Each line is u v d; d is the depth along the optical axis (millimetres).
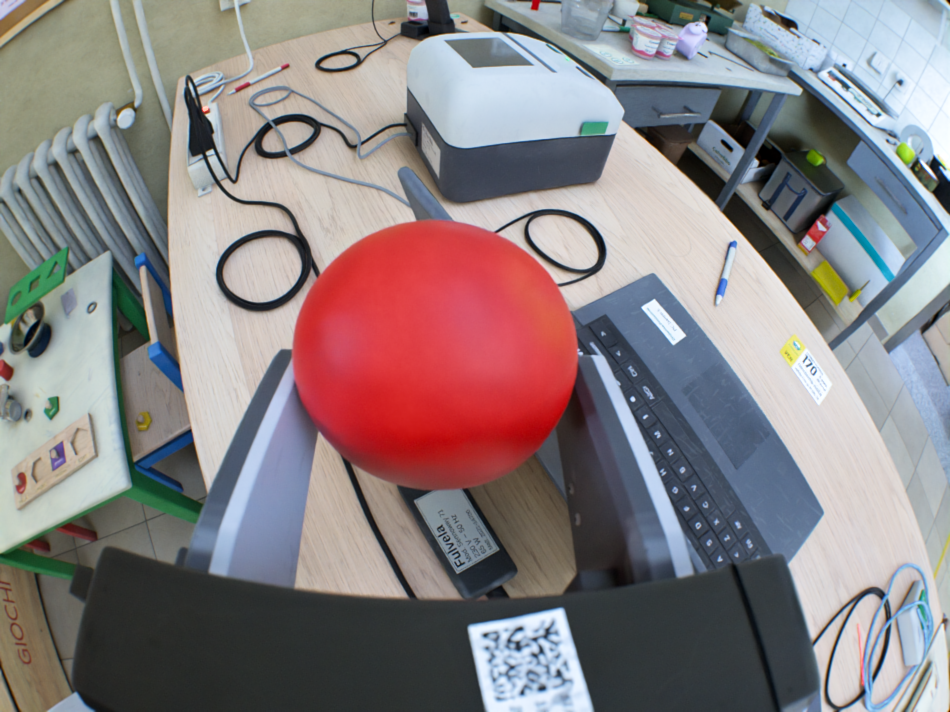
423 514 296
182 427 799
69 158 580
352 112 577
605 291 444
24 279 586
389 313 67
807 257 1397
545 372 74
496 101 376
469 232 77
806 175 1272
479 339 68
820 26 1070
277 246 438
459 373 68
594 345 393
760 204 1517
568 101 400
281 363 92
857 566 306
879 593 282
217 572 50
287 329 390
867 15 791
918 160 724
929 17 466
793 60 997
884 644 248
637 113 853
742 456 352
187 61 673
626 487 68
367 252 73
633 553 59
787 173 1346
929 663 210
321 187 488
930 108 765
